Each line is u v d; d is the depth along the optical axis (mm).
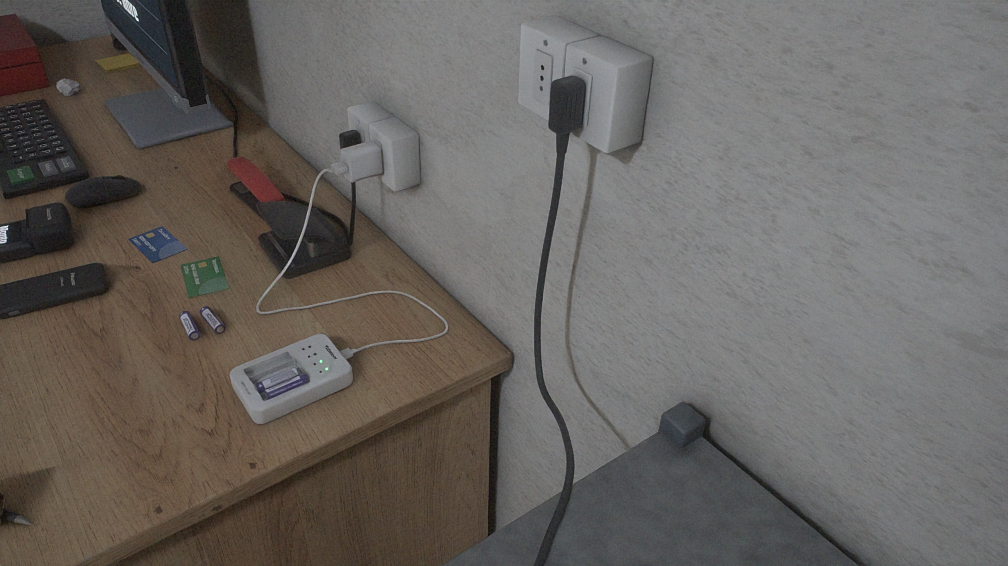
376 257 1129
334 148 1242
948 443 508
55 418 859
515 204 849
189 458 818
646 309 722
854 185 501
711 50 558
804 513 641
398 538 1056
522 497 1101
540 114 684
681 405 692
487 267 952
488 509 1225
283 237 1043
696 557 589
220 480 795
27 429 845
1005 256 438
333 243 1097
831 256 534
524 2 716
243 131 1457
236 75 1550
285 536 909
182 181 1297
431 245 1064
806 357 583
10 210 1210
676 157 623
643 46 612
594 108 622
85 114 1501
